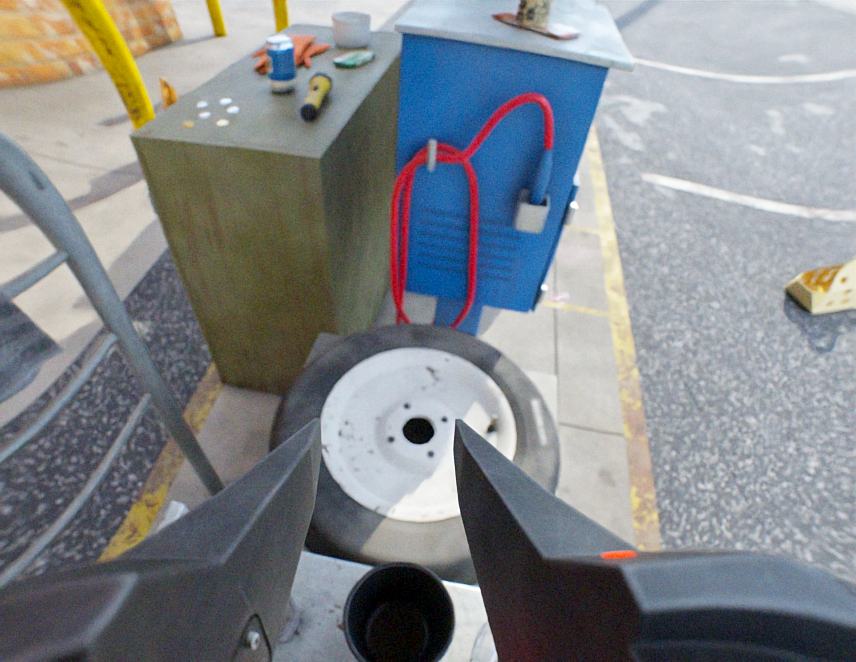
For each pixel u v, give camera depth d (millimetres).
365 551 626
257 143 891
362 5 5026
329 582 455
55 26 2924
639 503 1386
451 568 629
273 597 87
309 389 790
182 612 54
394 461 755
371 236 1440
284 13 3301
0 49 2717
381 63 1251
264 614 82
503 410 808
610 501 1384
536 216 755
